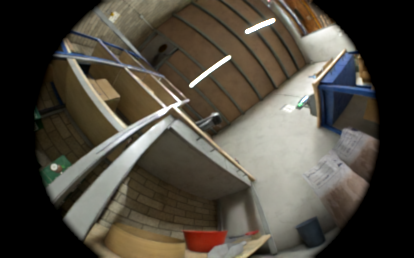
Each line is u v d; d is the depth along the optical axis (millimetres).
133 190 388
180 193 660
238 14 919
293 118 976
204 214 624
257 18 932
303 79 1201
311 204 258
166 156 432
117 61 399
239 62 1673
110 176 94
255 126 1562
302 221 214
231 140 1799
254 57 1566
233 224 543
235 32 1208
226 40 1395
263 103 1900
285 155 767
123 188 344
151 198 442
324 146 437
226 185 578
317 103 455
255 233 272
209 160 441
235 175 525
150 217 327
